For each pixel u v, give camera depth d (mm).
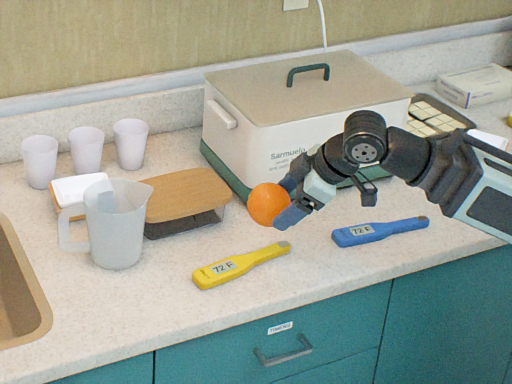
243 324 1464
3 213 1623
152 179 1630
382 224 1608
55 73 1784
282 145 1597
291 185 1483
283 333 1521
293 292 1449
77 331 1346
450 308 1712
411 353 1726
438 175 1310
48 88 1793
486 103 2113
